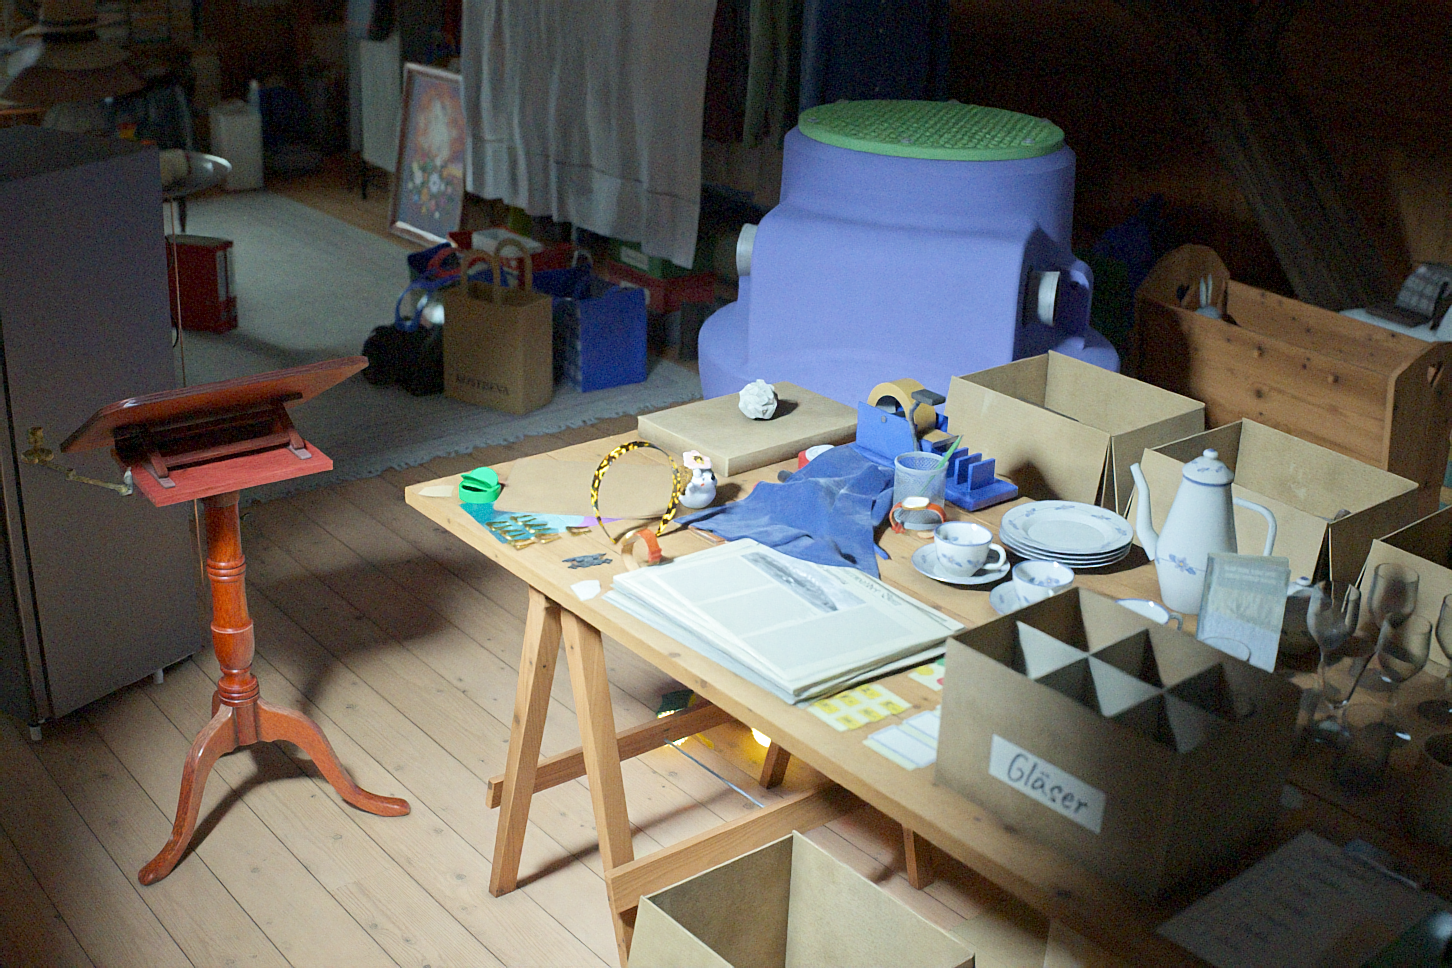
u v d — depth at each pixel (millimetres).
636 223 5745
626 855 2657
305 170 8350
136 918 2887
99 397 3333
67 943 2807
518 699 2762
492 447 5019
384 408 5283
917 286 3803
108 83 5513
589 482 2786
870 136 3955
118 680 3543
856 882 2608
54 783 3270
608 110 5669
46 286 3159
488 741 3500
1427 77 5612
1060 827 1845
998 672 1868
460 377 5335
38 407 3210
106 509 3414
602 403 5374
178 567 3620
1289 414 4643
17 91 5458
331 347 5828
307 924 2904
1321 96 6313
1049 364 3585
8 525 3214
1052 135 4056
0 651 3357
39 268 3134
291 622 3957
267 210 7653
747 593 2373
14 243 3072
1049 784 1843
